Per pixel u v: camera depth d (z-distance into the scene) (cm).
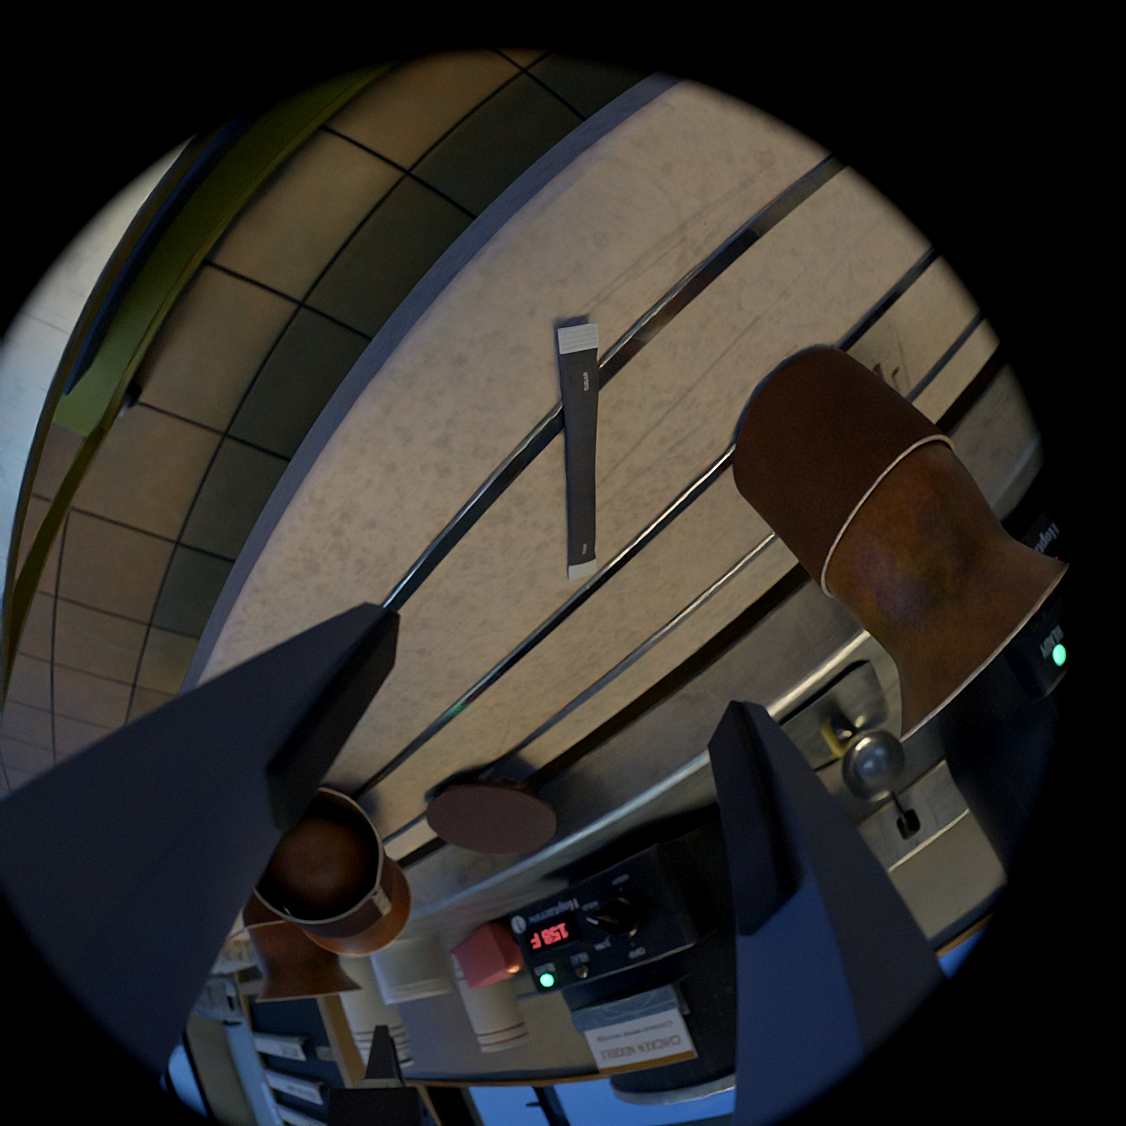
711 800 42.2
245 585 17.2
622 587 23.8
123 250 14.4
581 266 11.7
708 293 13.1
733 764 5.8
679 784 31.9
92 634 111.4
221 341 74.4
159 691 138.1
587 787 35.5
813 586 27.0
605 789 34.4
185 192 34.2
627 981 35.1
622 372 15.0
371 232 68.6
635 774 33.0
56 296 12.9
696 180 9.8
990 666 24.7
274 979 31.1
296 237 64.5
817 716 33.1
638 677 31.6
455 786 33.4
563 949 38.4
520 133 58.6
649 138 8.6
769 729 5.9
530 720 31.4
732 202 10.4
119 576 102.8
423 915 44.7
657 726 32.8
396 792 34.0
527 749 34.7
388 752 29.2
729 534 23.3
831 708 33.3
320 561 17.2
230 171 38.0
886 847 52.7
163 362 71.9
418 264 76.5
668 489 19.7
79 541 90.5
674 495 20.1
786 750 5.5
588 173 9.4
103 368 51.2
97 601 104.8
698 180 9.8
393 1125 16.0
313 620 19.3
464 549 19.0
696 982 32.0
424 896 44.5
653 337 13.9
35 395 16.0
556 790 37.3
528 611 23.0
